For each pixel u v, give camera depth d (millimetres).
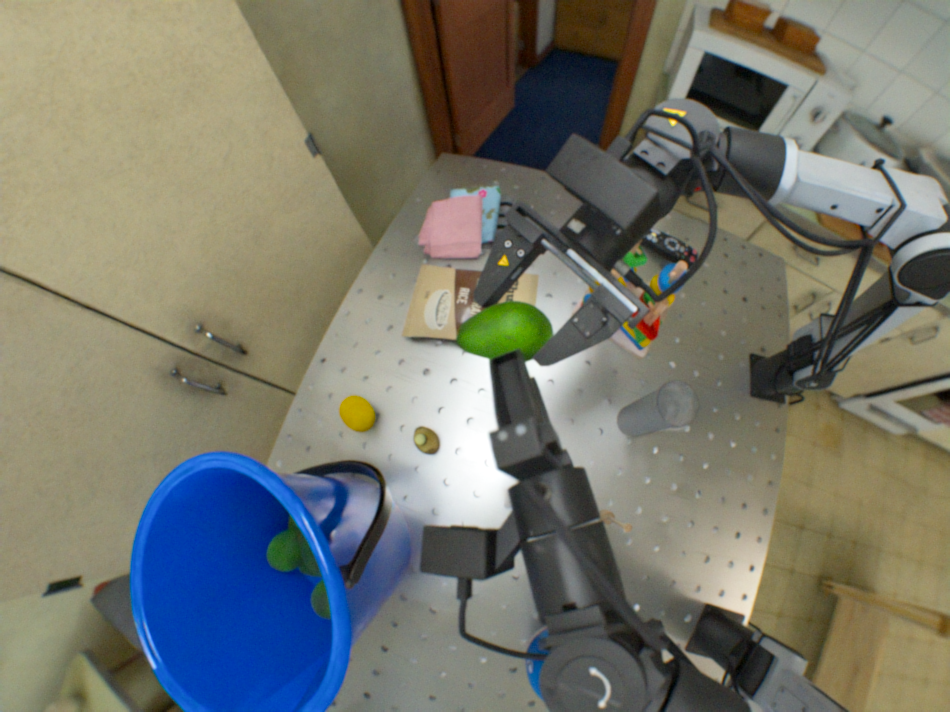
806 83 484
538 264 590
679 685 111
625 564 420
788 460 1266
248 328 490
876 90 559
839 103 476
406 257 603
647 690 113
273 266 499
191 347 385
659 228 621
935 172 506
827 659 813
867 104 606
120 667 478
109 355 263
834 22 487
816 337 362
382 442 489
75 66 135
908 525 1080
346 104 972
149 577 193
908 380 894
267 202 431
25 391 177
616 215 167
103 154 189
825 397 1362
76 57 132
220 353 444
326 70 810
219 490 275
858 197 158
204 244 353
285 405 653
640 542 430
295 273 559
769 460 460
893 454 1224
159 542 212
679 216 635
